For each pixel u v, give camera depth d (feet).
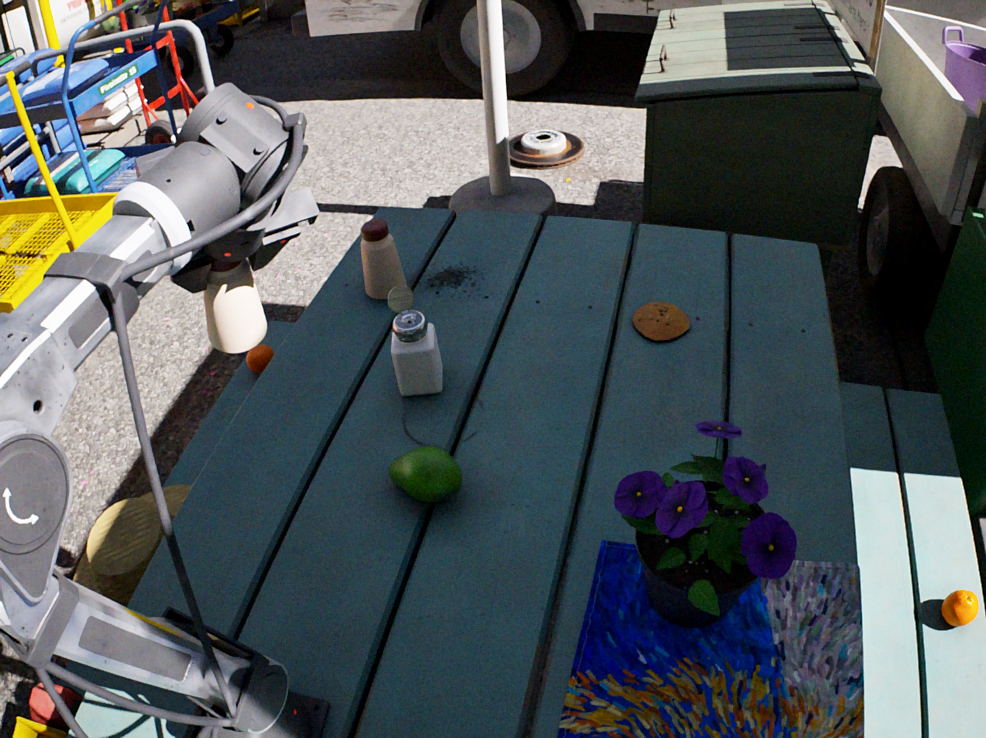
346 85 12.349
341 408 2.753
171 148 1.560
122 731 1.668
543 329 3.081
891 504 3.510
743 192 5.053
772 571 1.630
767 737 1.751
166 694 1.792
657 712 1.832
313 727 1.759
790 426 2.642
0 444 0.714
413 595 2.129
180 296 7.431
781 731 1.761
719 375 2.856
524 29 10.535
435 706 1.849
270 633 1.998
